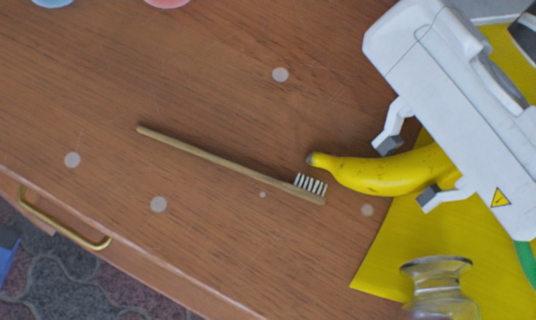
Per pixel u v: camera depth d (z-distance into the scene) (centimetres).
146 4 57.0
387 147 48.8
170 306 126.0
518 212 42.5
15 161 51.2
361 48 56.0
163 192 50.7
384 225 50.2
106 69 54.5
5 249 128.1
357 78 54.9
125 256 112.2
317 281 48.6
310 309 47.8
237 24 56.5
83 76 54.2
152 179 51.1
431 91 45.3
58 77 54.1
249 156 52.1
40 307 124.7
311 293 48.3
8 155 51.4
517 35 40.6
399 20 45.7
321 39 56.2
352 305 48.0
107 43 55.4
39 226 125.6
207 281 48.3
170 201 50.5
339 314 47.8
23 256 128.3
